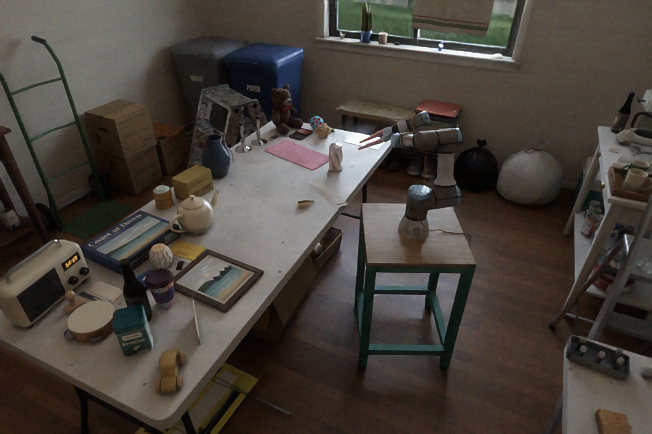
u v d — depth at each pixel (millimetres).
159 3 3496
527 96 3234
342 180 2050
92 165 3043
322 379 2011
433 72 3433
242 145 2291
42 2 2688
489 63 3216
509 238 2913
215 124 3859
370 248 1756
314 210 1838
